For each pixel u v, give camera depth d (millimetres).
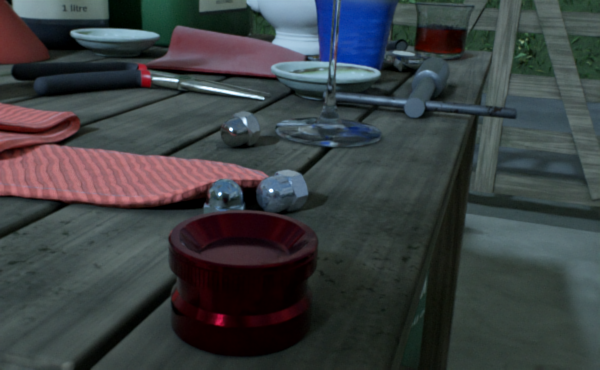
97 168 342
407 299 233
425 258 275
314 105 561
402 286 241
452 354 1657
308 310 203
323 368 189
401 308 226
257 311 190
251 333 190
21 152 362
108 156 363
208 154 397
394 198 336
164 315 213
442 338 1106
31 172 330
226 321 190
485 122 2516
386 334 209
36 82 525
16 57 675
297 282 192
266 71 696
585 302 1973
